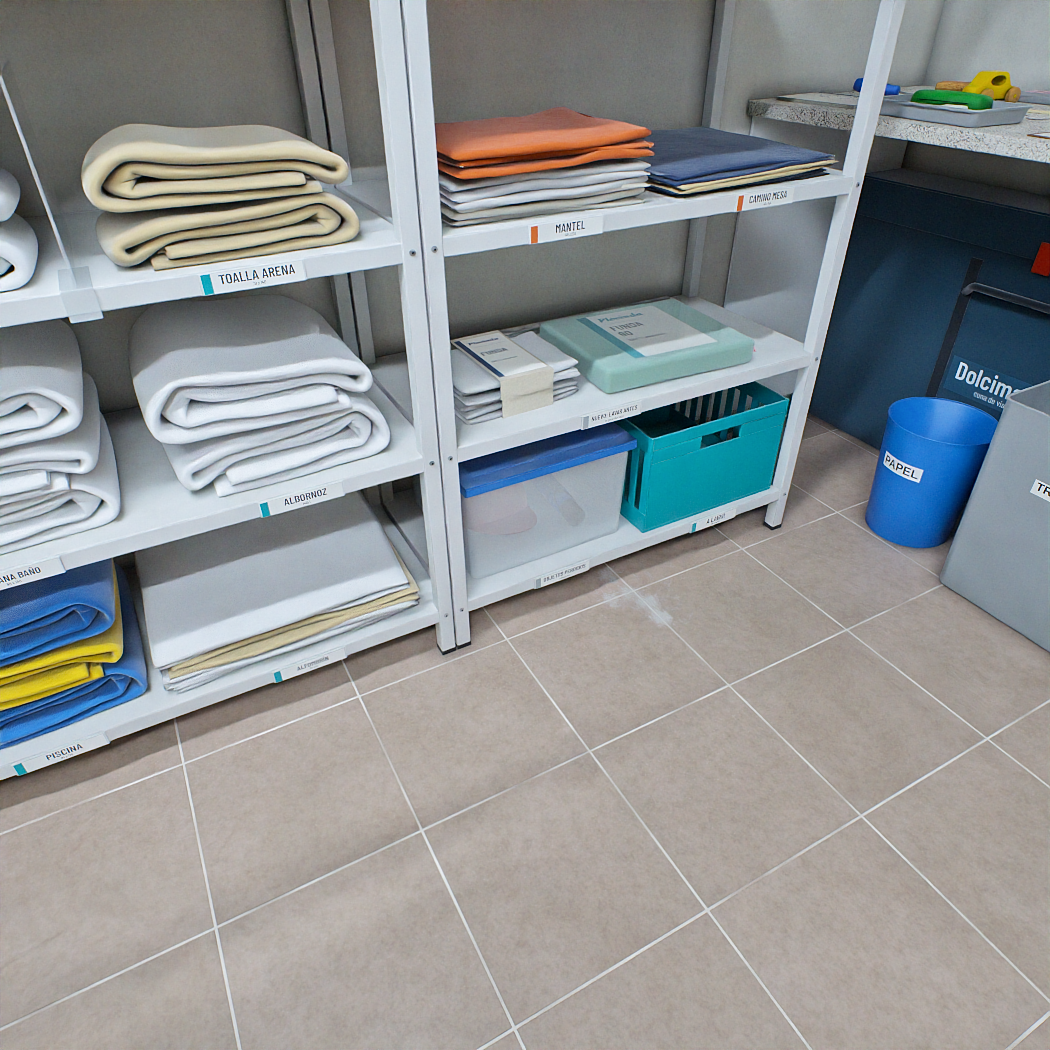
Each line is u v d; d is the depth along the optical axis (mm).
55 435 989
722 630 1576
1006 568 1539
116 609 1309
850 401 2219
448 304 1619
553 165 1103
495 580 1530
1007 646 1530
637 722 1379
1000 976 1019
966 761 1303
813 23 1693
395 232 1053
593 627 1587
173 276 932
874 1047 952
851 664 1493
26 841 1195
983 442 1735
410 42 921
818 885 1125
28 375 973
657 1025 974
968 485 1693
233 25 1191
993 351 1803
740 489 1746
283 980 1023
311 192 990
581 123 1223
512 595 1534
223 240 973
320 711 1408
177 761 1318
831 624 1587
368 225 1127
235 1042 963
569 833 1198
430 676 1477
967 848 1171
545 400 1394
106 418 1376
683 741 1343
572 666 1495
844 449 2192
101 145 992
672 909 1098
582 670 1486
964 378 1886
